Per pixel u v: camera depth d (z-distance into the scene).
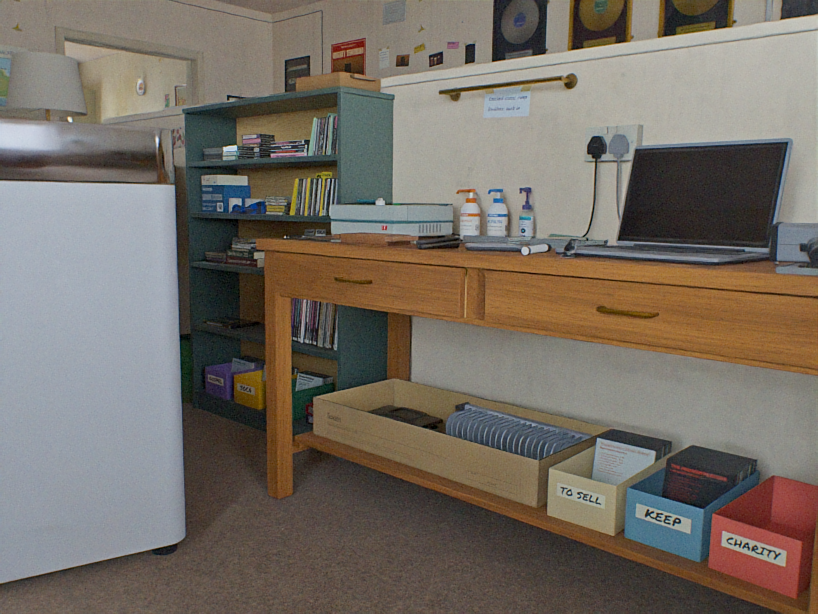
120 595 1.612
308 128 2.760
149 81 8.297
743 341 1.210
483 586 1.668
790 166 1.673
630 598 1.624
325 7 6.332
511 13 5.082
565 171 2.059
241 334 2.794
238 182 2.921
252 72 6.741
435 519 2.018
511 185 2.184
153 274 1.686
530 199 2.145
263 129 2.943
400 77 2.427
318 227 2.776
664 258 1.361
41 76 3.657
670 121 1.847
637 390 1.977
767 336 1.184
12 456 1.580
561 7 4.832
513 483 1.691
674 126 1.841
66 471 1.642
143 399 1.710
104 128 1.592
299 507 2.087
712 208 1.541
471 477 1.773
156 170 1.660
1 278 1.526
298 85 2.460
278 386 2.092
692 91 1.803
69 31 5.533
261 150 2.812
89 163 1.586
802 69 1.637
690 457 1.617
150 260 1.679
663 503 1.451
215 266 2.862
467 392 2.374
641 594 1.642
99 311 1.635
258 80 6.797
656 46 1.844
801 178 1.660
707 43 1.763
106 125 1.594
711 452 1.649
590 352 2.061
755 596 1.301
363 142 2.386
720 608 1.588
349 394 2.254
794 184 1.671
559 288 1.433
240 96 6.677
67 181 1.580
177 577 1.692
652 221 1.632
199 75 6.343
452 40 5.455
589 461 1.746
